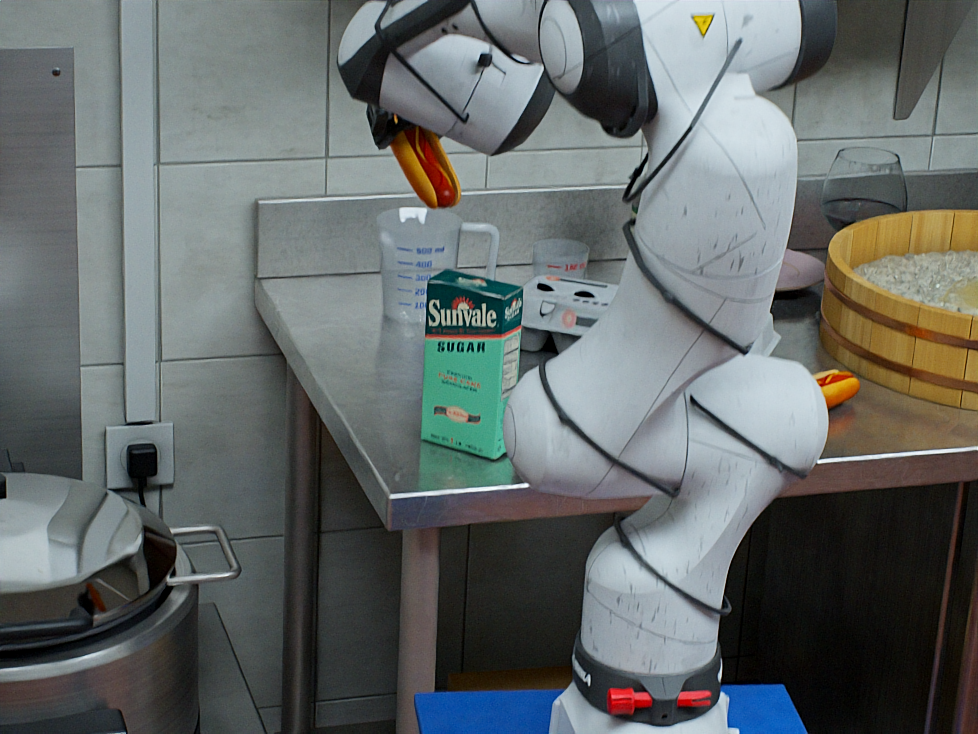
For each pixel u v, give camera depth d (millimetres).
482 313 2187
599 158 2808
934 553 2536
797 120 2869
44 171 2602
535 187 2777
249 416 2801
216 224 2694
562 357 1707
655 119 1558
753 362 1736
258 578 2889
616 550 1767
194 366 2754
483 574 2985
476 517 2180
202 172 2665
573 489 1709
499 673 2650
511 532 2973
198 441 2793
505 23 1739
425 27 1811
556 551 3005
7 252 2625
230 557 2443
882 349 2462
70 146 2600
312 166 2703
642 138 2818
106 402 2738
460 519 2175
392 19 1859
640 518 1793
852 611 2750
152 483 2780
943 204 2951
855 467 2287
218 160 2665
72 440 2736
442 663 3018
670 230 1573
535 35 1721
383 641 2978
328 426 2374
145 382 2719
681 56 1538
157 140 2636
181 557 2464
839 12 2830
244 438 2810
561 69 1550
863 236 2684
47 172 2603
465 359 2210
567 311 2476
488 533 2963
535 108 1933
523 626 3033
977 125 2949
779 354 2551
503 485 2178
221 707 2595
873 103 2892
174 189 2663
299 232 2703
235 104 2646
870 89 2883
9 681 2217
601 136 2798
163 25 2586
